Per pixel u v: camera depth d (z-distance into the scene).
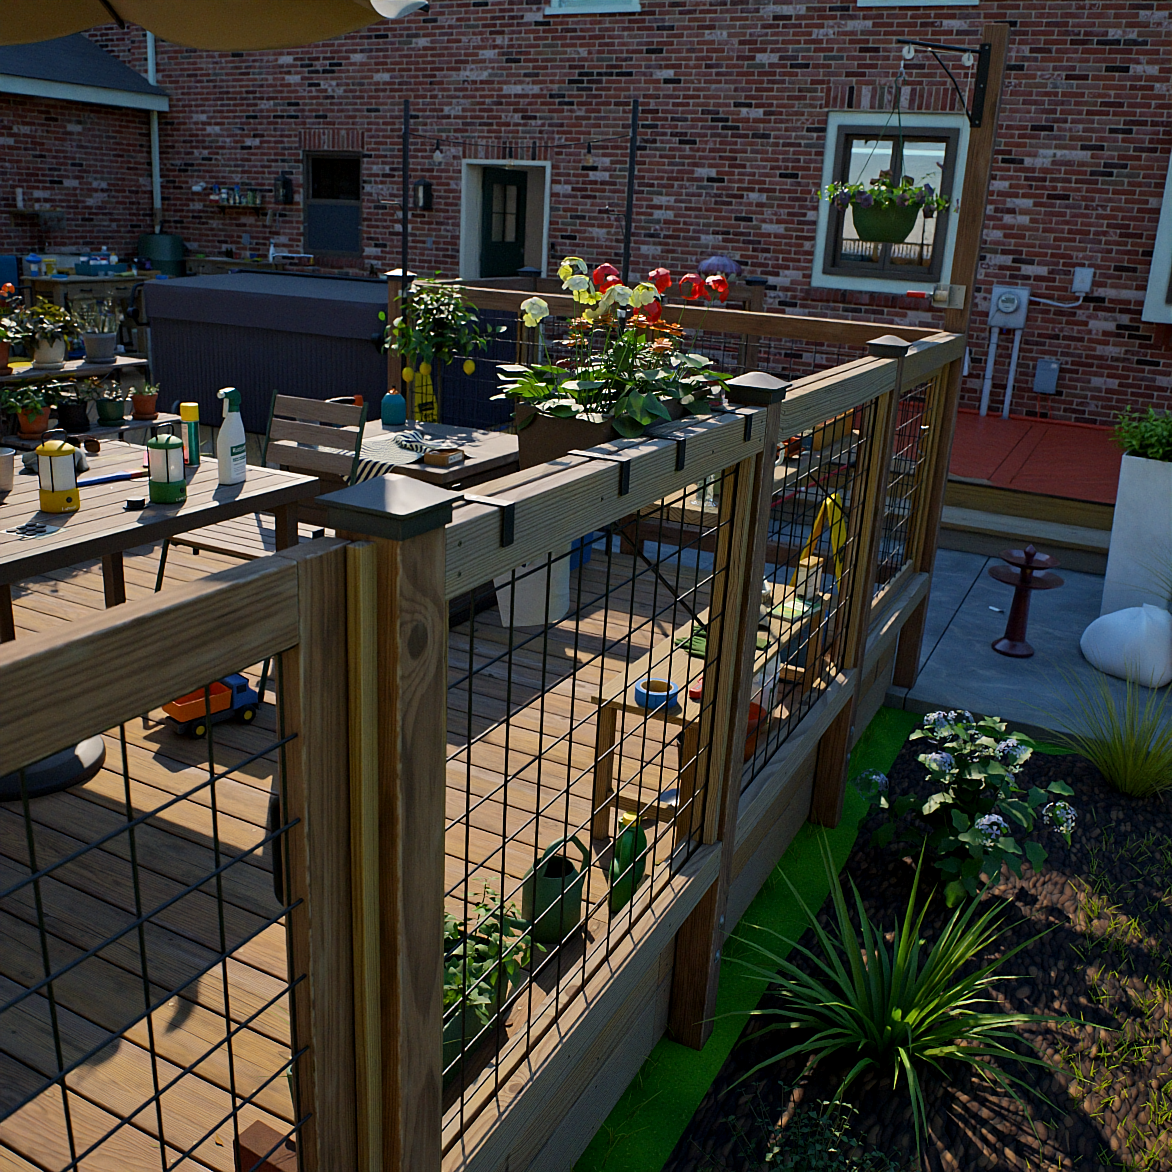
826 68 10.164
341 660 1.213
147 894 2.514
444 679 1.346
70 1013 2.124
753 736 3.284
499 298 5.299
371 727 1.249
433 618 1.268
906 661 4.838
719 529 2.236
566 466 1.608
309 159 13.073
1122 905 3.364
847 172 10.437
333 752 1.230
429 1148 1.504
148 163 14.035
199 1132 1.868
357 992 1.347
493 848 2.790
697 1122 2.507
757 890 3.361
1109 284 9.557
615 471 1.644
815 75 10.222
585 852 2.516
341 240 13.103
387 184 12.591
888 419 3.377
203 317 7.529
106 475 3.115
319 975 1.284
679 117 10.897
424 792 1.321
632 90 11.040
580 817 2.959
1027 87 9.456
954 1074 2.641
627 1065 2.539
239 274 8.430
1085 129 9.336
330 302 7.017
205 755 3.171
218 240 13.901
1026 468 7.941
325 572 1.160
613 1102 2.499
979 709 4.683
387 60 12.197
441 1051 1.518
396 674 1.229
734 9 10.398
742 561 2.333
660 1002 2.677
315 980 1.278
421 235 12.553
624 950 2.146
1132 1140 2.458
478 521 1.321
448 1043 1.951
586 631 4.301
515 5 11.365
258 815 2.875
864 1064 2.453
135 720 3.357
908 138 10.118
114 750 3.164
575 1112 2.285
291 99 12.887
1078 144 9.391
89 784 2.972
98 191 13.454
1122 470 5.585
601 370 2.028
